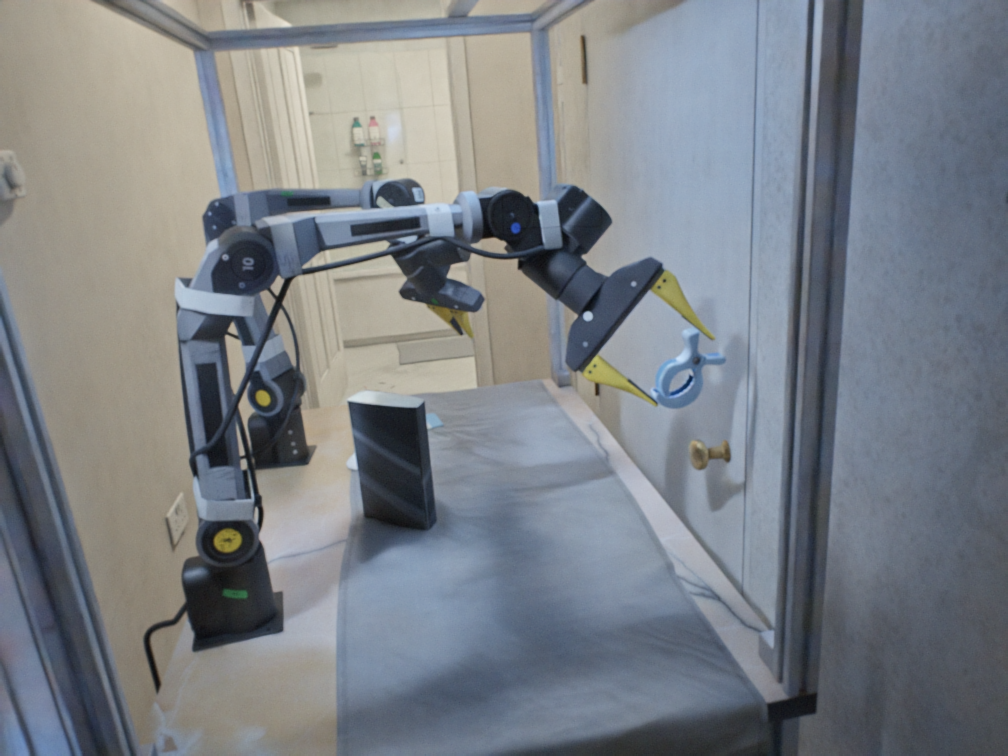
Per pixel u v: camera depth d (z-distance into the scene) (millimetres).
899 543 655
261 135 3272
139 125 2194
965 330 546
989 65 496
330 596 884
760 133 818
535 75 1366
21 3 1559
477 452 1245
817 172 533
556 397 1469
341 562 954
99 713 566
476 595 862
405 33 1308
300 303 3618
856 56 513
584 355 851
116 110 2025
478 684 724
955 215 543
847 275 686
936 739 635
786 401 613
